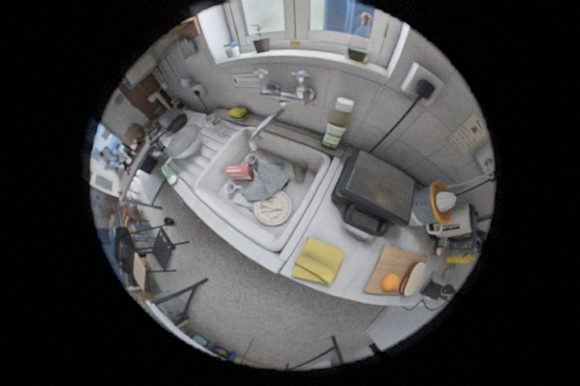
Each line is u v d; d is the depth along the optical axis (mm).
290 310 795
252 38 243
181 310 531
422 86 103
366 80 207
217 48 240
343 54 227
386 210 266
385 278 245
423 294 171
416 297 184
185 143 509
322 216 369
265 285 928
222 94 505
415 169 347
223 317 694
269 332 633
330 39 192
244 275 969
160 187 1180
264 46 228
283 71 286
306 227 359
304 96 297
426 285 192
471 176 140
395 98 202
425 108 162
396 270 256
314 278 279
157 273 822
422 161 297
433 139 208
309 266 290
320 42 213
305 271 289
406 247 299
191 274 921
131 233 474
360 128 363
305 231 356
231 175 544
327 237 343
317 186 411
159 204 1291
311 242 302
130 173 690
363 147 432
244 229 363
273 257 325
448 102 95
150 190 1139
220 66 308
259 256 326
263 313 773
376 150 405
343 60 187
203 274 940
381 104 243
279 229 518
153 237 992
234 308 780
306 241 329
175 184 438
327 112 375
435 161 253
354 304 769
